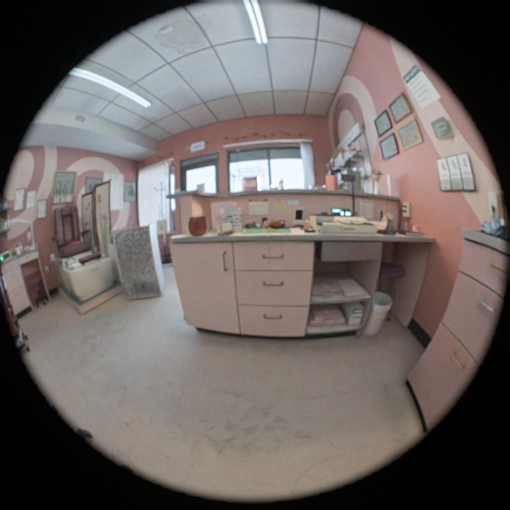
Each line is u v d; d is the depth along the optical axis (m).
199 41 0.491
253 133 2.631
